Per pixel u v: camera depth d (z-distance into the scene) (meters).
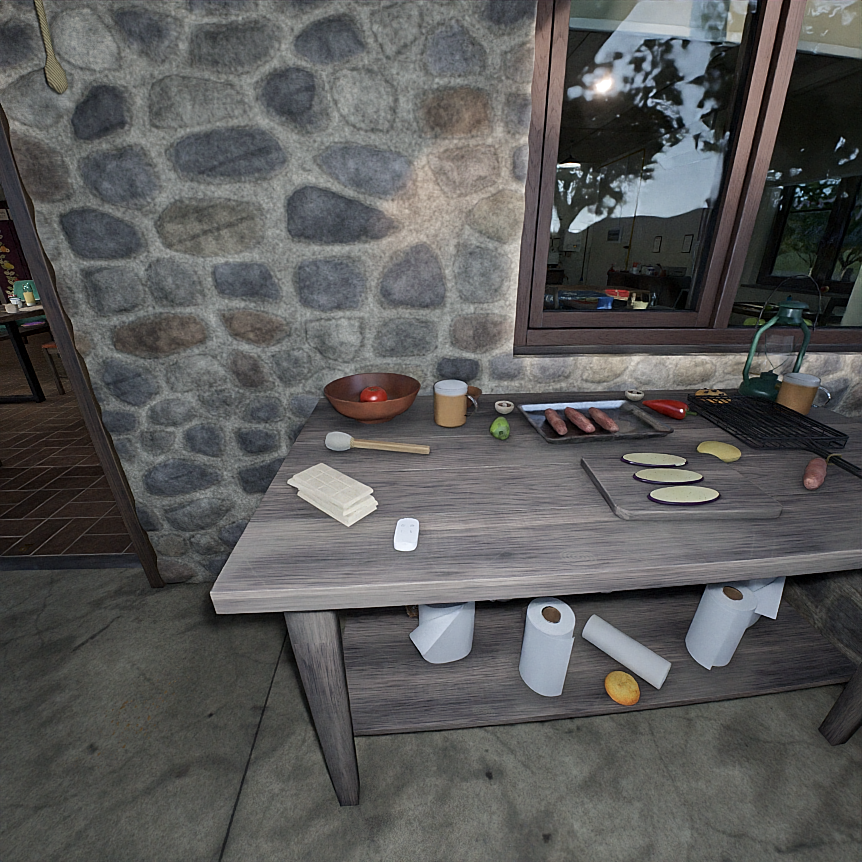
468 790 0.884
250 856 0.771
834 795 0.843
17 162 0.889
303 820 0.830
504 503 0.656
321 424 0.959
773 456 0.803
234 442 1.243
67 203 0.946
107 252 0.986
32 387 3.223
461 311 1.131
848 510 0.627
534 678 0.892
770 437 0.819
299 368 1.152
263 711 1.044
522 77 0.911
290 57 0.866
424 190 1.000
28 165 0.895
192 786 0.880
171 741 0.967
